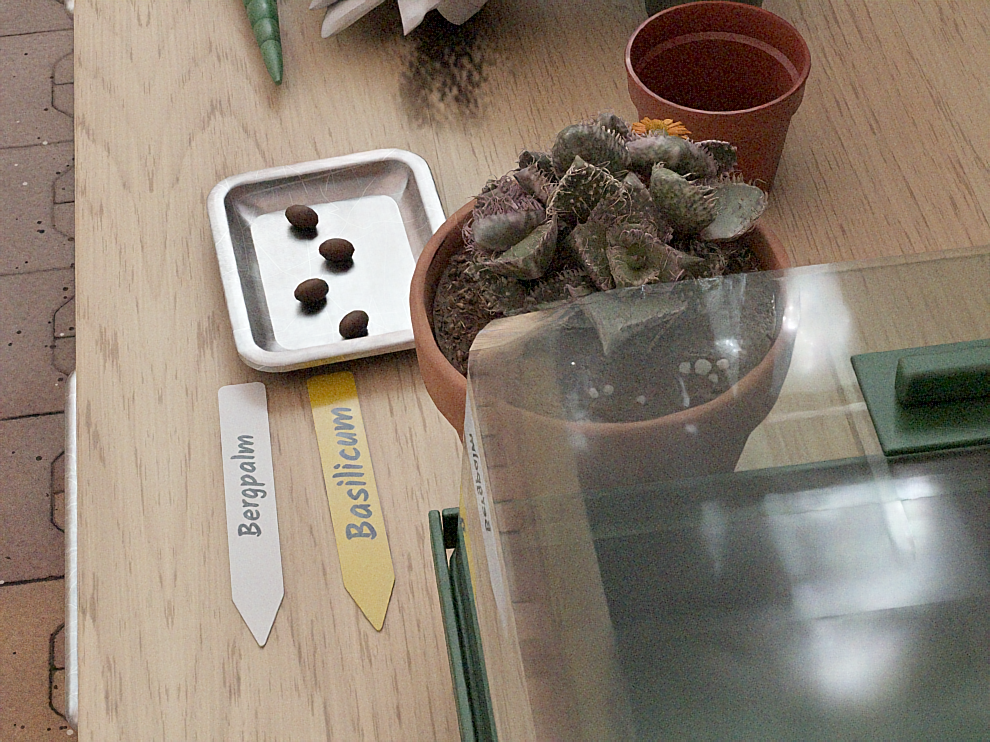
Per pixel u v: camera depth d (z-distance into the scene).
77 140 0.871
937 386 0.493
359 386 0.771
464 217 0.690
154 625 0.699
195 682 0.682
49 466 1.954
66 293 2.112
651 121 0.692
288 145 0.865
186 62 0.905
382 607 0.700
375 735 0.667
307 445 0.752
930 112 0.869
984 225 0.822
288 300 0.797
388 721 0.670
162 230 0.832
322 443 0.751
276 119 0.877
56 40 2.397
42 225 2.182
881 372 0.506
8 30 2.412
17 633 1.823
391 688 0.679
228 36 0.916
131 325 0.796
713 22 0.827
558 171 0.667
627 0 0.927
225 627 0.697
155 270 0.816
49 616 1.834
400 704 0.675
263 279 0.805
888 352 0.510
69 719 0.779
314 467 0.744
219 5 0.932
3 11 2.437
